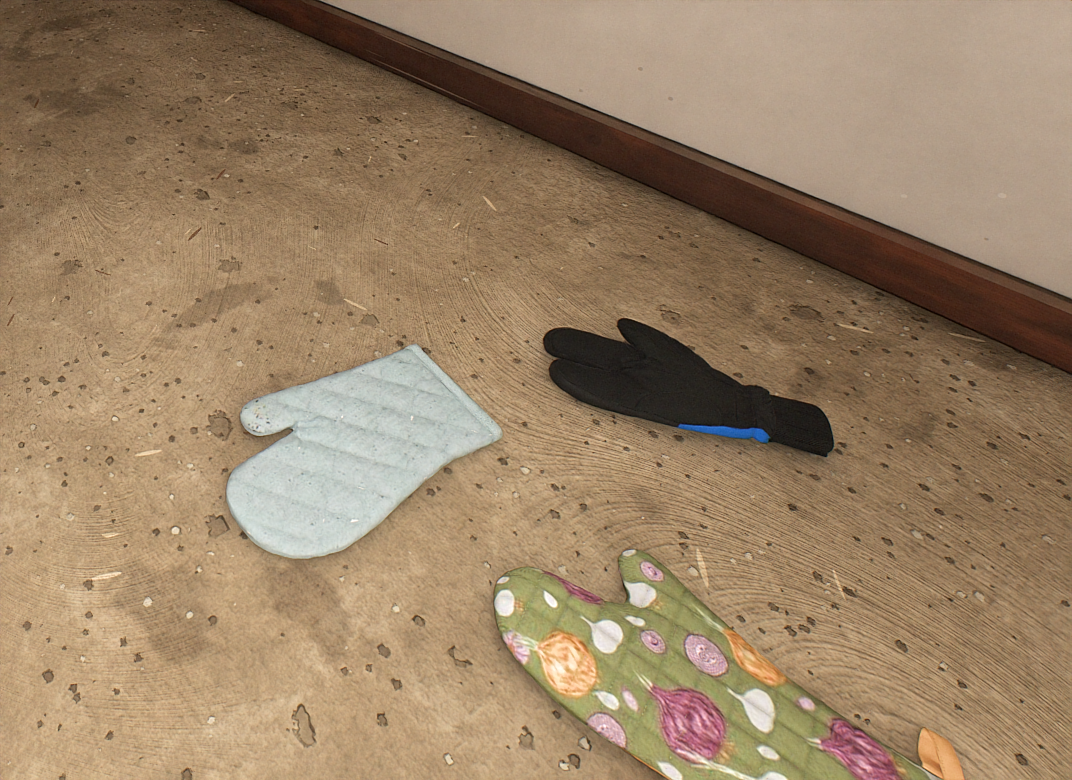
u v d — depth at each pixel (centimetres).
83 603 77.3
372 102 152.2
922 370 95.2
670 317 103.9
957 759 62.7
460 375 97.8
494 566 78.3
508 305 107.0
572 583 76.7
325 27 170.9
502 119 143.3
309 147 140.6
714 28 111.7
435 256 115.7
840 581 75.6
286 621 75.0
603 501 83.4
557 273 111.6
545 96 135.3
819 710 64.5
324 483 84.5
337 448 88.1
